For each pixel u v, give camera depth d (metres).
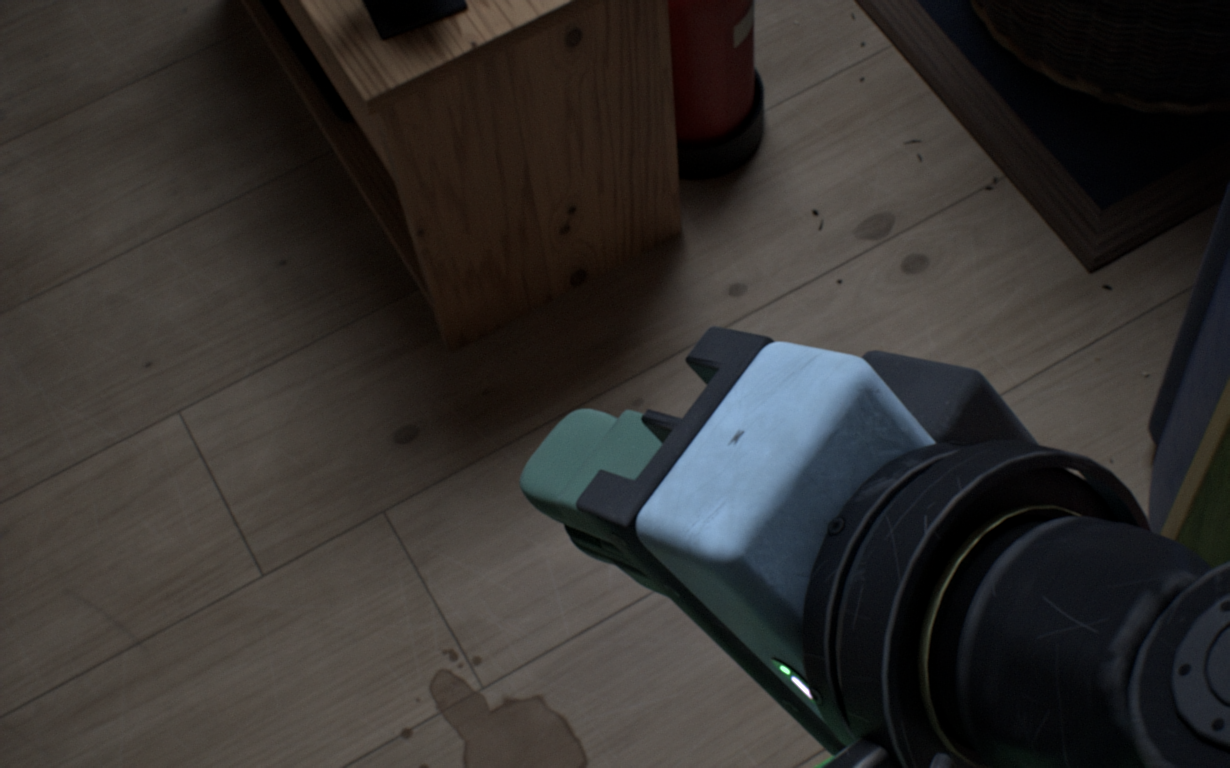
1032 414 1.600
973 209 1.711
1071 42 1.708
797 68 1.807
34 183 1.798
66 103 1.846
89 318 1.715
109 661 1.542
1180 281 1.657
